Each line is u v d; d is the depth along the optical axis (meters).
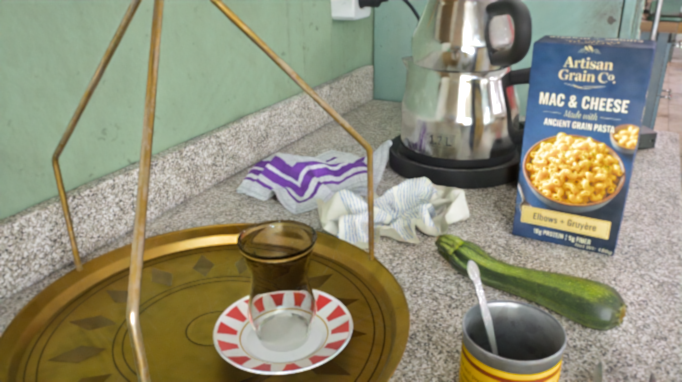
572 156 0.562
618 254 0.585
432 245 0.610
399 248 0.606
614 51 0.511
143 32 0.645
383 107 1.127
